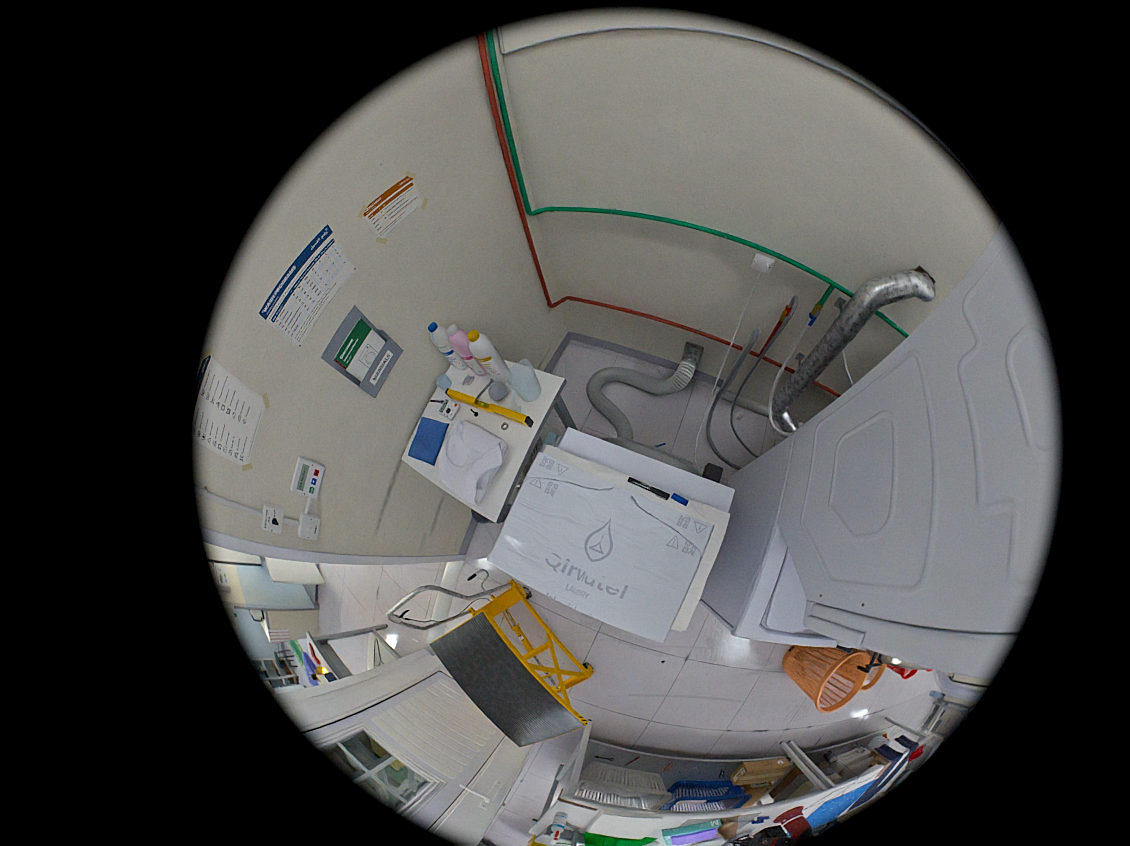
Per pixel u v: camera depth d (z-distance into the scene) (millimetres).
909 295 488
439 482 829
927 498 249
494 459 804
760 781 629
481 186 630
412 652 1273
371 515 753
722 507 847
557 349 1952
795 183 509
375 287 497
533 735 699
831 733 901
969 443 169
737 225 802
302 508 403
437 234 611
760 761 793
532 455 1453
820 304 909
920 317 614
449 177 478
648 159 639
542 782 876
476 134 407
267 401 232
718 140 475
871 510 397
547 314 1615
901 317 696
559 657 1369
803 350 1251
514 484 844
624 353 2023
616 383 1952
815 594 464
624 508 809
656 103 382
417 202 444
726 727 1124
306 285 245
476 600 1477
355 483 654
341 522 590
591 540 777
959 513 166
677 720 1182
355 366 532
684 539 778
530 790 804
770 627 722
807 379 1134
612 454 907
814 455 731
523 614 1462
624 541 777
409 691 744
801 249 756
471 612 1320
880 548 329
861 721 862
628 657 1374
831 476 600
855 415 552
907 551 257
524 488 826
